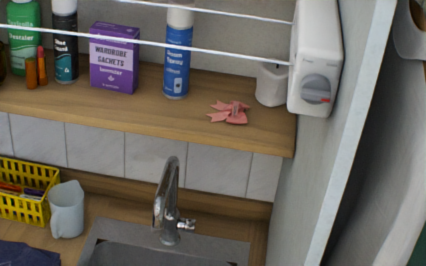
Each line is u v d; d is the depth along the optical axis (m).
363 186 0.831
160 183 1.109
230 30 1.168
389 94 0.744
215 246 1.364
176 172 1.232
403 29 0.715
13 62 1.134
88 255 1.304
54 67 1.138
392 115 0.712
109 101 1.104
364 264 0.756
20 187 1.442
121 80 1.114
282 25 1.144
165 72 1.103
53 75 1.162
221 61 1.213
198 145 1.348
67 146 1.410
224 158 1.359
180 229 1.325
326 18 0.671
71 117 1.065
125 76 1.106
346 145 0.562
